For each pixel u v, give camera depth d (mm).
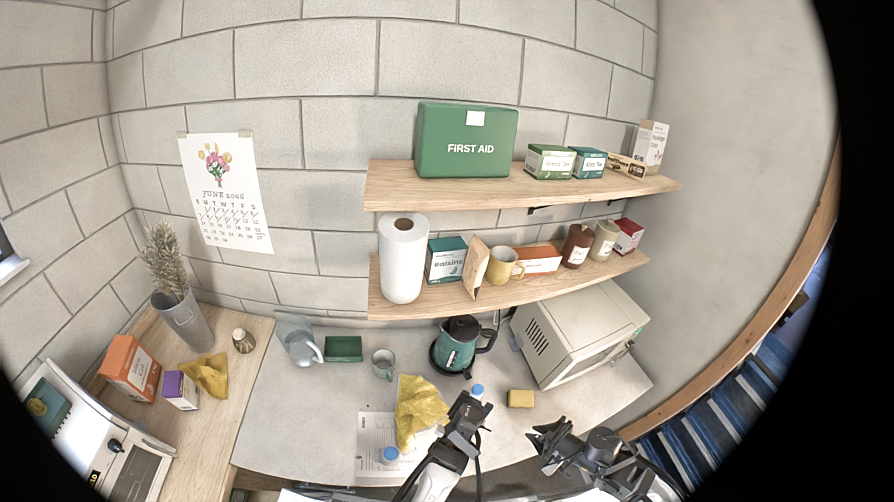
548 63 565
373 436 416
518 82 579
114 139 530
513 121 468
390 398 544
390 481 285
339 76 551
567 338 498
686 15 382
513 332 758
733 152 290
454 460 220
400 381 605
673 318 405
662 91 561
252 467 252
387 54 542
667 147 557
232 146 581
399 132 604
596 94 599
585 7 511
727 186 308
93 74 400
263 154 598
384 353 666
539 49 552
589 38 542
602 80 585
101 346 302
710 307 278
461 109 452
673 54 481
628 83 591
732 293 217
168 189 608
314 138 594
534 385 533
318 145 601
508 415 449
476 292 517
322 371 618
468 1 508
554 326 552
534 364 579
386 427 447
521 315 733
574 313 582
